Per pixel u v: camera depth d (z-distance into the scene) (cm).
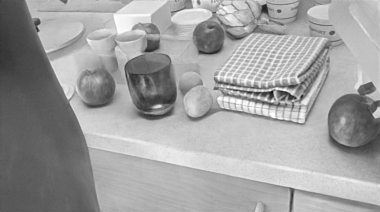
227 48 76.9
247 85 53.0
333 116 44.8
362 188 42.0
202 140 51.6
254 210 55.5
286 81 49.3
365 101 44.8
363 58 36.2
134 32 70.6
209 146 50.3
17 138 16.2
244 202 55.4
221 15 77.7
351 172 43.0
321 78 59.9
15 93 17.9
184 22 81.9
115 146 56.2
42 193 14.3
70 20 103.3
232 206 57.1
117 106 62.5
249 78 52.9
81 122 59.6
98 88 60.4
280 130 51.3
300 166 44.8
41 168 15.5
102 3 117.7
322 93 57.9
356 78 60.4
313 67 52.8
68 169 17.4
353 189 42.6
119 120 58.7
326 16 74.9
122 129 56.4
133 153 55.4
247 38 62.9
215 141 51.1
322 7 74.2
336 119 44.2
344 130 43.6
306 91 51.6
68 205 15.0
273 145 48.8
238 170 48.4
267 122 53.3
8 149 15.2
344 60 66.1
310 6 92.1
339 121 43.9
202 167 51.0
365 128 42.6
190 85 60.5
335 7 37.8
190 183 57.9
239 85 54.2
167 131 54.5
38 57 20.2
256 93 53.5
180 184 59.1
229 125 53.8
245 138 50.8
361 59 36.6
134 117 58.9
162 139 53.0
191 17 84.4
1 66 17.6
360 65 37.3
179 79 61.9
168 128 55.1
